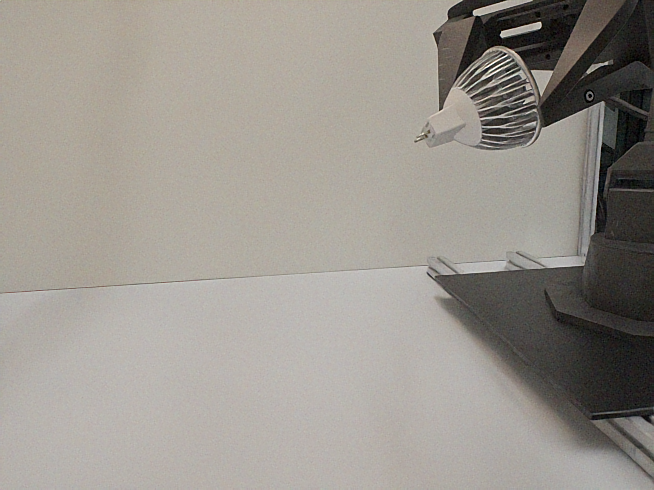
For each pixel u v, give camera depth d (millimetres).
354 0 822
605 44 215
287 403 475
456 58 265
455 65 263
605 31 213
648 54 238
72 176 834
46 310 764
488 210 926
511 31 861
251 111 842
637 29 235
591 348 484
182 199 861
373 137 874
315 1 816
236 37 815
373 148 878
